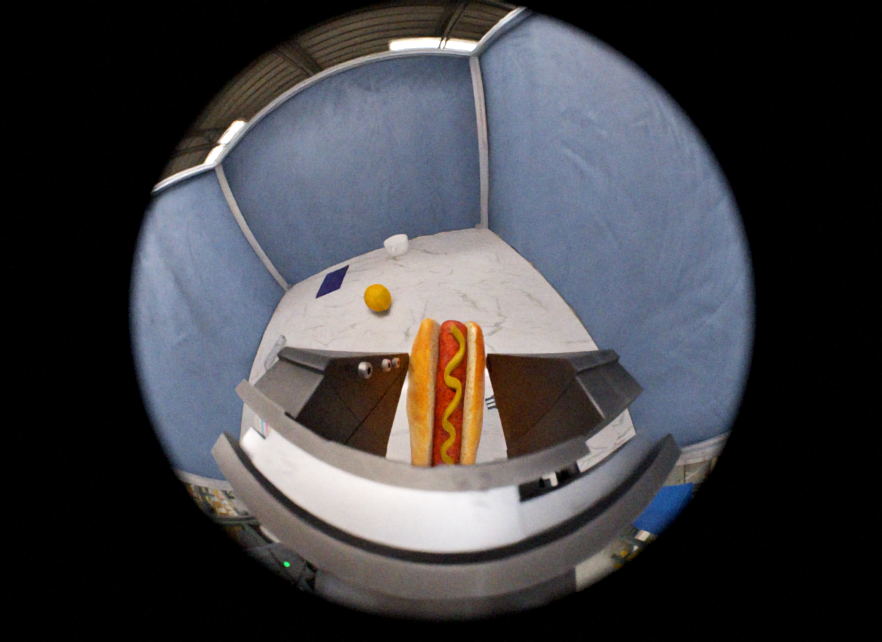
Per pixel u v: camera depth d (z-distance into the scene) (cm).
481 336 11.6
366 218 56.1
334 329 39.1
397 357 8.9
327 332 38.6
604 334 23.0
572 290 32.6
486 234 66.3
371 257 64.4
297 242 49.8
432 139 36.0
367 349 33.9
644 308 12.0
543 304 36.5
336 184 39.8
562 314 33.5
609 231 16.3
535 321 33.6
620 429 11.2
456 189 55.5
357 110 17.7
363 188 45.3
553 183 24.7
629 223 11.1
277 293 55.6
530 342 30.4
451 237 66.6
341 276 57.1
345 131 23.4
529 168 28.9
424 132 32.8
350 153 31.7
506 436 5.8
